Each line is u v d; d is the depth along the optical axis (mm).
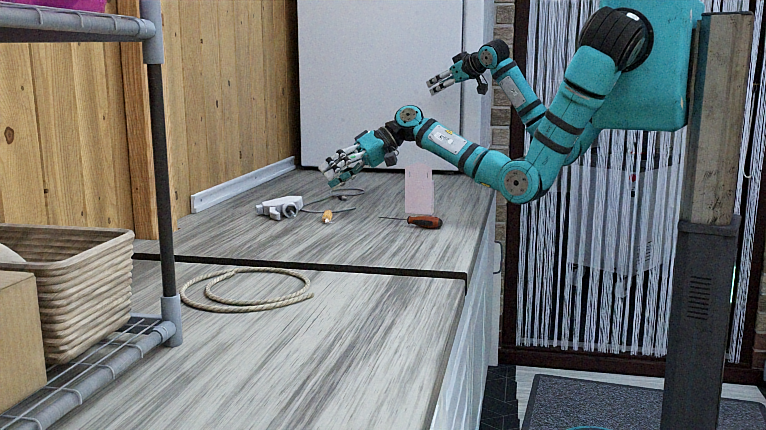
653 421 2463
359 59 2142
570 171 6771
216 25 1714
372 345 890
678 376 1521
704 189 1438
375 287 1119
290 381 789
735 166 1418
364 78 2151
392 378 797
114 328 823
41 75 1108
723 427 2422
